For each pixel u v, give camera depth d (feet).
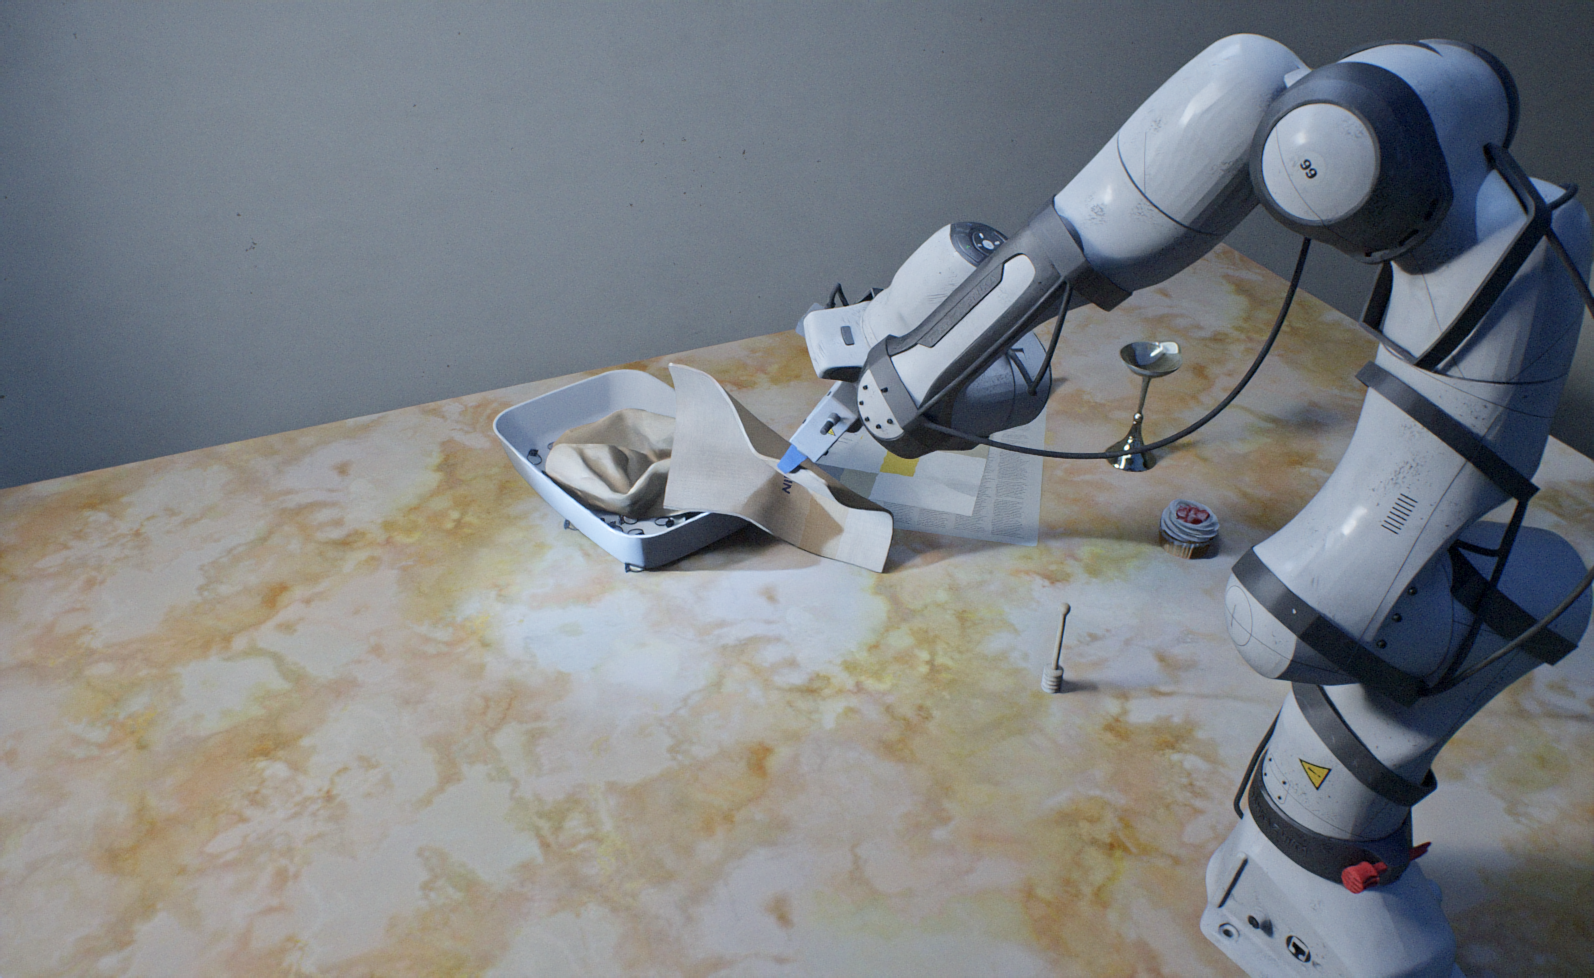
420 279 6.316
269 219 5.870
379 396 6.566
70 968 3.464
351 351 6.374
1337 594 2.841
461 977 3.454
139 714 4.231
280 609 4.663
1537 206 2.441
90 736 4.149
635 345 7.016
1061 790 4.007
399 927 3.579
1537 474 5.453
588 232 6.542
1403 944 3.278
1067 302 3.088
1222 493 5.316
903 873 3.745
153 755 4.086
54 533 5.014
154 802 3.931
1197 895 3.694
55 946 3.518
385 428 5.650
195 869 3.731
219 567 4.855
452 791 3.979
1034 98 7.196
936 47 6.774
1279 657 2.911
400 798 3.954
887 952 3.530
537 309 6.661
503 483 5.320
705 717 4.247
